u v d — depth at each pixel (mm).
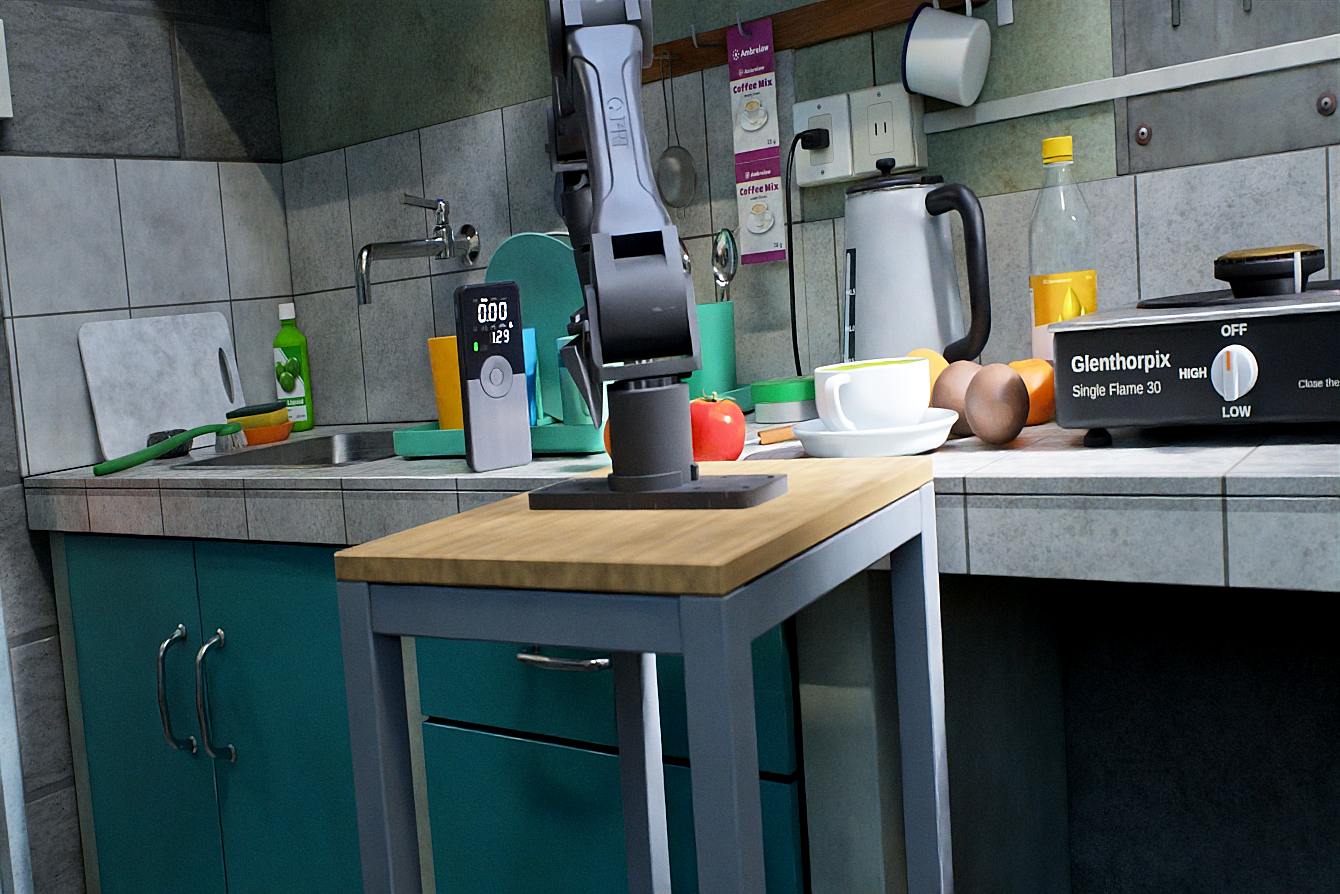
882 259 1416
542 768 1345
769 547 744
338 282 2284
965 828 1282
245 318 2282
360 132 2222
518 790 1371
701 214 1789
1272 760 1402
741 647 711
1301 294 1036
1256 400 985
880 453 1096
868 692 1114
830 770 1147
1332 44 1297
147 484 1736
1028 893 1432
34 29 1980
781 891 1172
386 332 2219
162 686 1711
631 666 1140
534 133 1963
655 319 908
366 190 2212
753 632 728
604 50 1032
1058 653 1525
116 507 1791
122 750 1875
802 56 1678
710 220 1781
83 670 1921
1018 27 1500
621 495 901
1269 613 1388
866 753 1122
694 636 707
